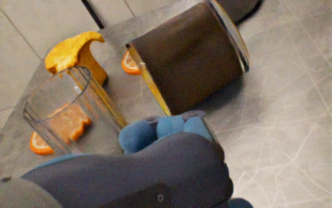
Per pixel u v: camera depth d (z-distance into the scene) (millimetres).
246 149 355
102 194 158
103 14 682
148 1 654
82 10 682
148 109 459
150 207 166
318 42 411
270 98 386
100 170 162
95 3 670
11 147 535
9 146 539
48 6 686
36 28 719
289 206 299
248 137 364
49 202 145
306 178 309
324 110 347
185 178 175
